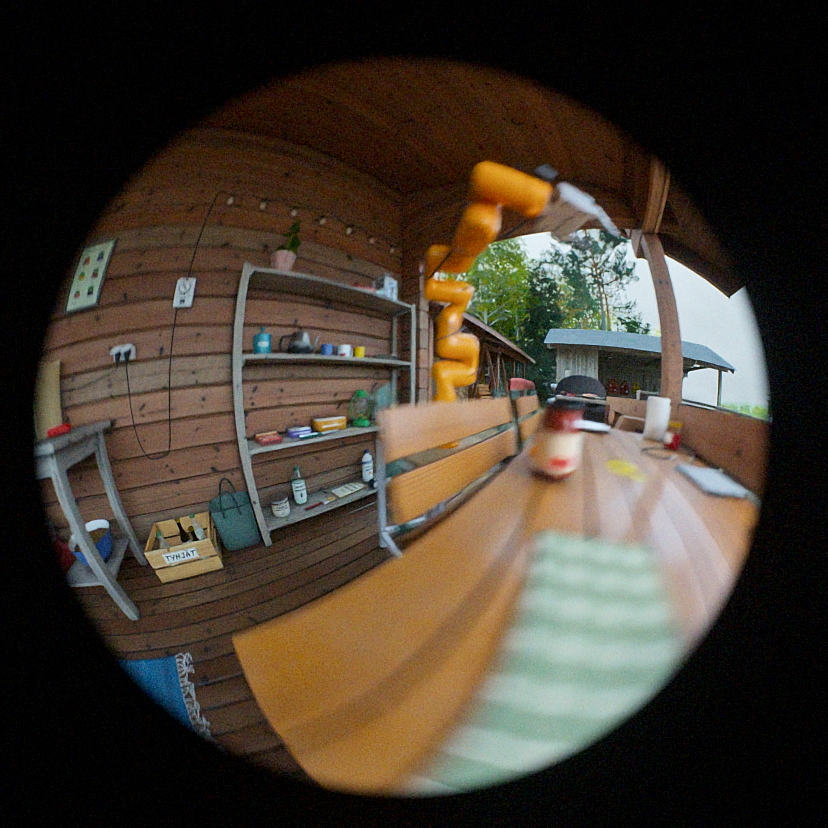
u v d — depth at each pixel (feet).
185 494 2.511
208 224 1.778
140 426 1.835
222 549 2.698
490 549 0.558
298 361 3.687
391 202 4.564
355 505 4.898
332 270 4.000
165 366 2.067
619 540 0.435
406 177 3.683
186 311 2.129
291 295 3.516
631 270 17.326
